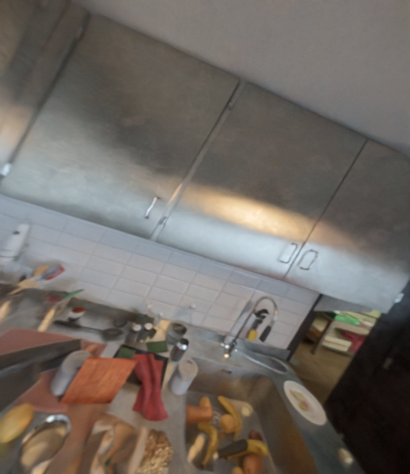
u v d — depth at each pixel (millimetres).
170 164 568
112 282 908
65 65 529
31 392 485
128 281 916
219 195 594
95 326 799
